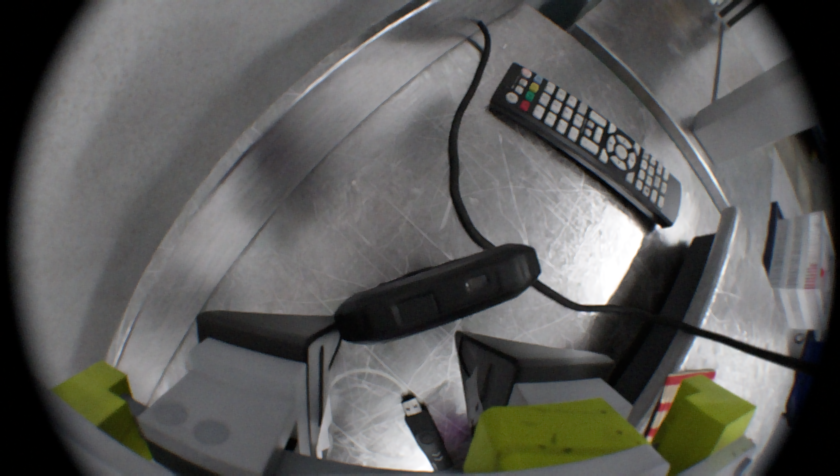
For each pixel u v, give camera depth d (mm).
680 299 198
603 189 230
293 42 189
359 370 201
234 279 200
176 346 184
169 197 188
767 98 182
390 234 213
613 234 227
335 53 141
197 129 172
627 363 216
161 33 90
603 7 365
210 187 128
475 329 210
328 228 210
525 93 218
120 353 113
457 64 232
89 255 126
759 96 193
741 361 149
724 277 153
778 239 1034
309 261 207
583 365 58
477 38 238
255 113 219
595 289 220
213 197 131
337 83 153
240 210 164
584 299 219
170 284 137
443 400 203
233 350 50
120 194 134
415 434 190
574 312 217
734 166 358
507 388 59
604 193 230
